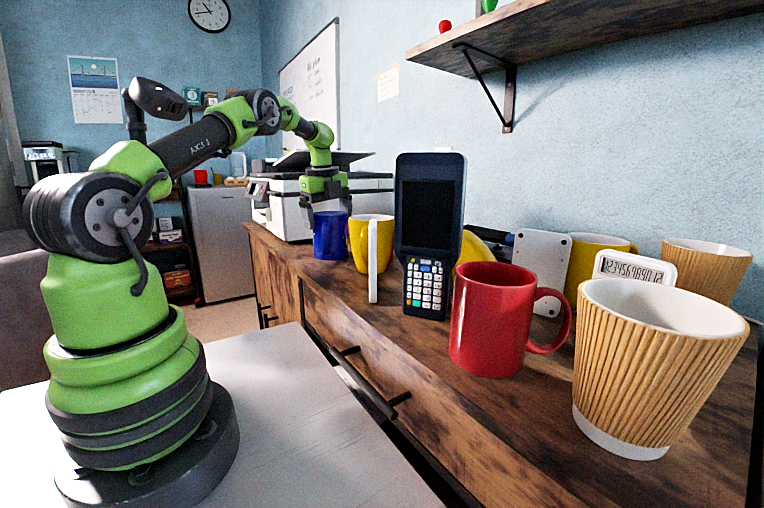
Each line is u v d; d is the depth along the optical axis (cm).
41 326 78.8
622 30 43.7
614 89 50.1
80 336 21.1
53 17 150.7
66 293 20.1
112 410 21.5
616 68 49.2
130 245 22.7
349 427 36.3
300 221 79.6
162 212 215.1
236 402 39.6
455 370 29.7
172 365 25.7
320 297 58.7
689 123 42.4
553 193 62.8
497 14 44.4
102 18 165.4
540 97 61.5
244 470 29.9
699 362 15.3
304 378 45.1
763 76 34.4
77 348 21.3
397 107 100.7
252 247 112.9
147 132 197.8
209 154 33.5
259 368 47.1
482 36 50.6
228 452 29.8
